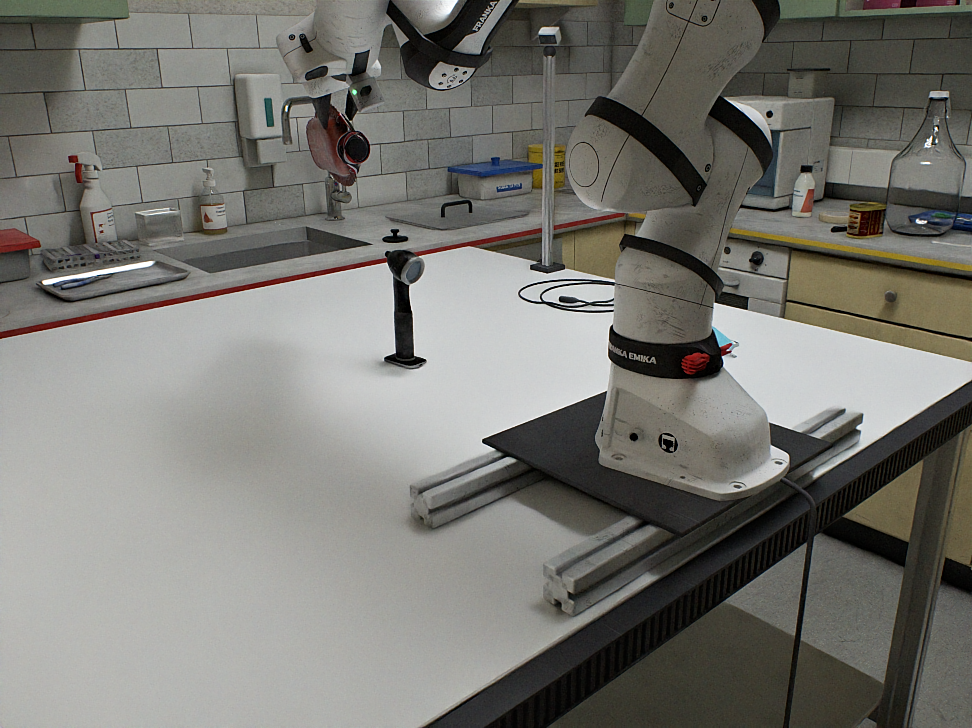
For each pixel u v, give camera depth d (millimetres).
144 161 2328
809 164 2699
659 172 818
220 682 697
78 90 2180
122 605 797
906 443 1108
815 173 2738
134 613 785
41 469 1065
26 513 962
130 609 791
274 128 2452
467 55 1006
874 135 2731
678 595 805
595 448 994
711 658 1706
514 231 2458
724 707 1578
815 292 2354
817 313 2365
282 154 2489
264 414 1219
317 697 679
